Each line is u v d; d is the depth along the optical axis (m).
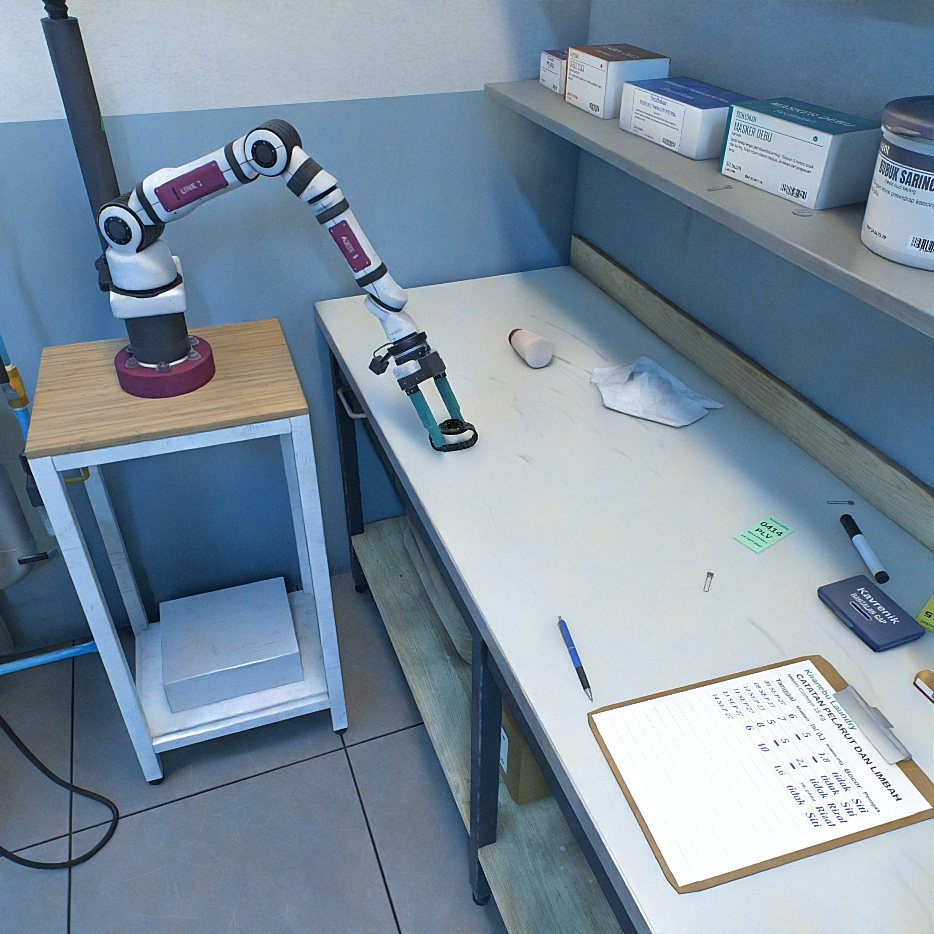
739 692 0.994
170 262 1.418
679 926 0.776
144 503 2.076
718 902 0.795
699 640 1.066
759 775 0.902
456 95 1.800
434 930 1.622
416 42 1.712
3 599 2.082
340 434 2.055
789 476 1.362
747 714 0.968
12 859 1.658
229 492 2.148
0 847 1.640
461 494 1.316
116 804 1.836
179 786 1.872
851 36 1.182
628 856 0.831
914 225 0.867
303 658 1.982
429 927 1.626
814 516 1.277
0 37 1.465
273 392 1.494
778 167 1.075
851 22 1.177
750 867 0.820
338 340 1.751
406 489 1.375
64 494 1.402
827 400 1.368
